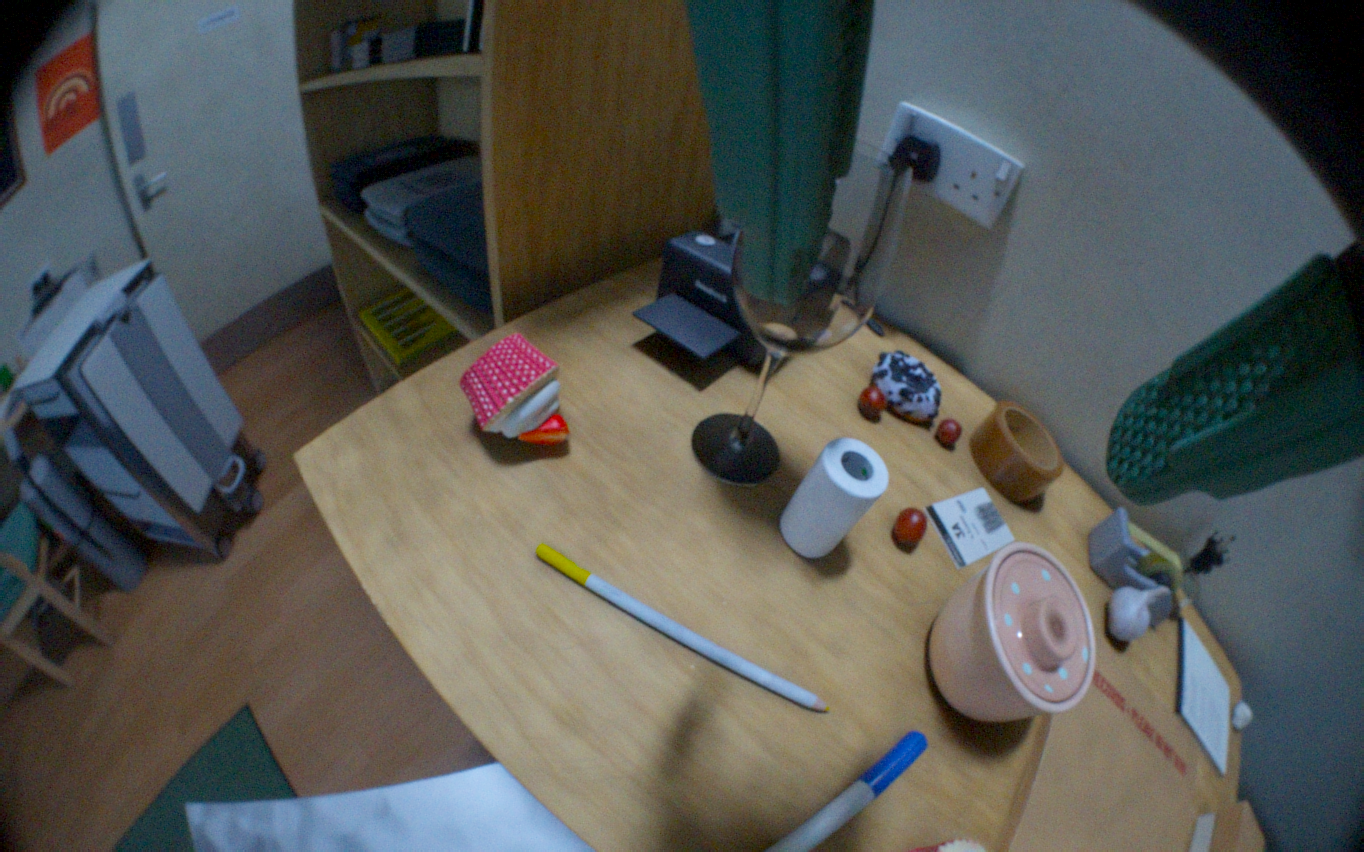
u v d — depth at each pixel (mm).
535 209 352
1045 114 245
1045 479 334
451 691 208
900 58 303
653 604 260
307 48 394
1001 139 298
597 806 188
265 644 861
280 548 1029
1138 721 227
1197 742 219
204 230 907
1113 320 320
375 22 394
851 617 274
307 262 1455
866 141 400
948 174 339
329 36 411
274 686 808
